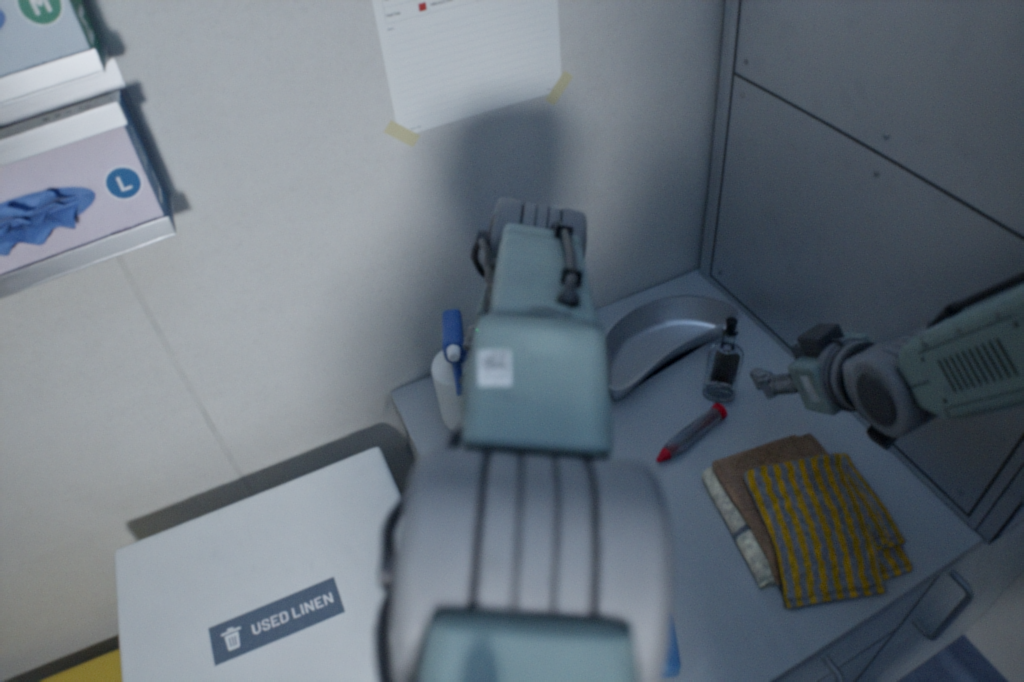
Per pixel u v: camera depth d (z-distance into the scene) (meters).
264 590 0.800
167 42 0.613
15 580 0.920
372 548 0.830
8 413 0.765
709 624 0.707
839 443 0.854
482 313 0.625
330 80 0.704
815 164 0.792
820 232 0.826
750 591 0.728
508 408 0.286
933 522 0.755
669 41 0.847
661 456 0.853
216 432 0.920
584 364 0.308
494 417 0.282
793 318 0.935
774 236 0.913
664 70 0.871
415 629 0.218
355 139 0.756
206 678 0.724
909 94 0.634
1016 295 0.370
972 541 0.731
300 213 0.782
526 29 0.759
